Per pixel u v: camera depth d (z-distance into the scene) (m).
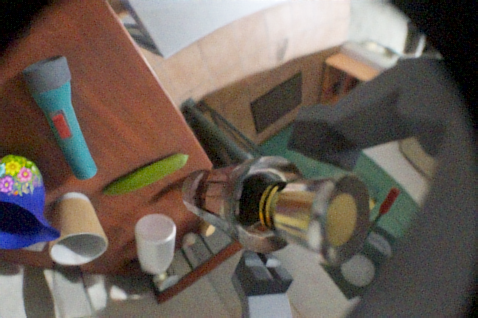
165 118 0.309
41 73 0.121
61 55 0.146
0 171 0.145
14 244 0.180
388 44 1.469
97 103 0.223
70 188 0.297
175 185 0.465
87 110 0.222
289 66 1.237
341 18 0.981
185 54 0.840
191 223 0.668
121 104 0.246
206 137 1.844
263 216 0.065
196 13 0.198
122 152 0.311
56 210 0.273
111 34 0.162
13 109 0.150
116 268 0.612
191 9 0.189
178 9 0.182
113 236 0.474
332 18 0.963
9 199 0.140
